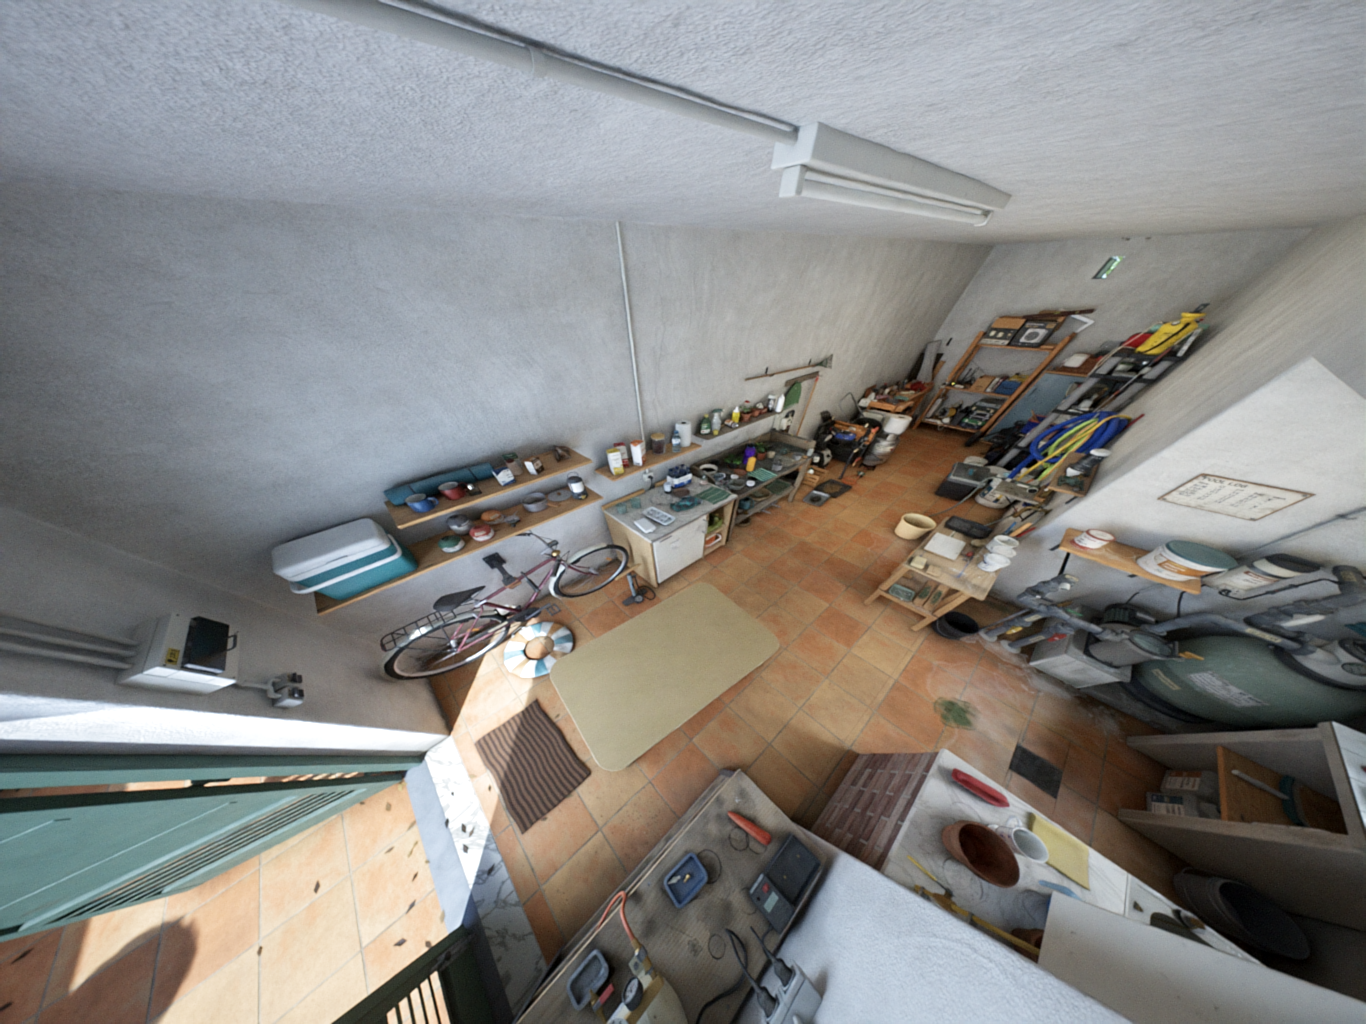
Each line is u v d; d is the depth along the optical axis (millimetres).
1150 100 475
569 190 879
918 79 406
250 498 1218
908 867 1010
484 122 481
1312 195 1287
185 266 851
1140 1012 500
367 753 1560
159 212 787
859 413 4569
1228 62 385
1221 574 1605
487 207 1055
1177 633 2024
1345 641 1427
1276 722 1578
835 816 1511
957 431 5370
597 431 2041
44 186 694
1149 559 1751
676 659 1854
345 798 1609
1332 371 1066
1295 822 1296
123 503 1035
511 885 1478
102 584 972
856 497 3902
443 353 1305
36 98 383
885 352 4120
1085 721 1948
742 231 1794
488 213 1134
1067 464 2282
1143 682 1933
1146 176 915
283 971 1308
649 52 340
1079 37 333
